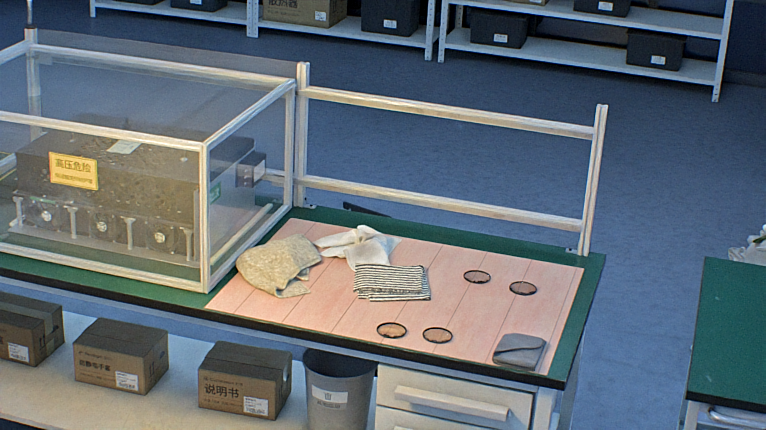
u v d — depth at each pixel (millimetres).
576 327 3236
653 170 6639
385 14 8444
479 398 3104
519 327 3219
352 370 3752
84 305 4854
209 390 3782
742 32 9737
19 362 3991
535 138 7015
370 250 3542
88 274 3367
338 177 6287
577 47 8414
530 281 3478
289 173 3798
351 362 3745
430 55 8364
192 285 3294
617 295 5199
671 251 5652
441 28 8266
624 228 5874
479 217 5903
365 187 3795
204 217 3200
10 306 4046
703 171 6670
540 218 3657
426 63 8321
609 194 6274
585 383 4506
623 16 7961
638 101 7799
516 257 3624
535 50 8272
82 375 3897
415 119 7209
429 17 8262
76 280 3329
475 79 8035
